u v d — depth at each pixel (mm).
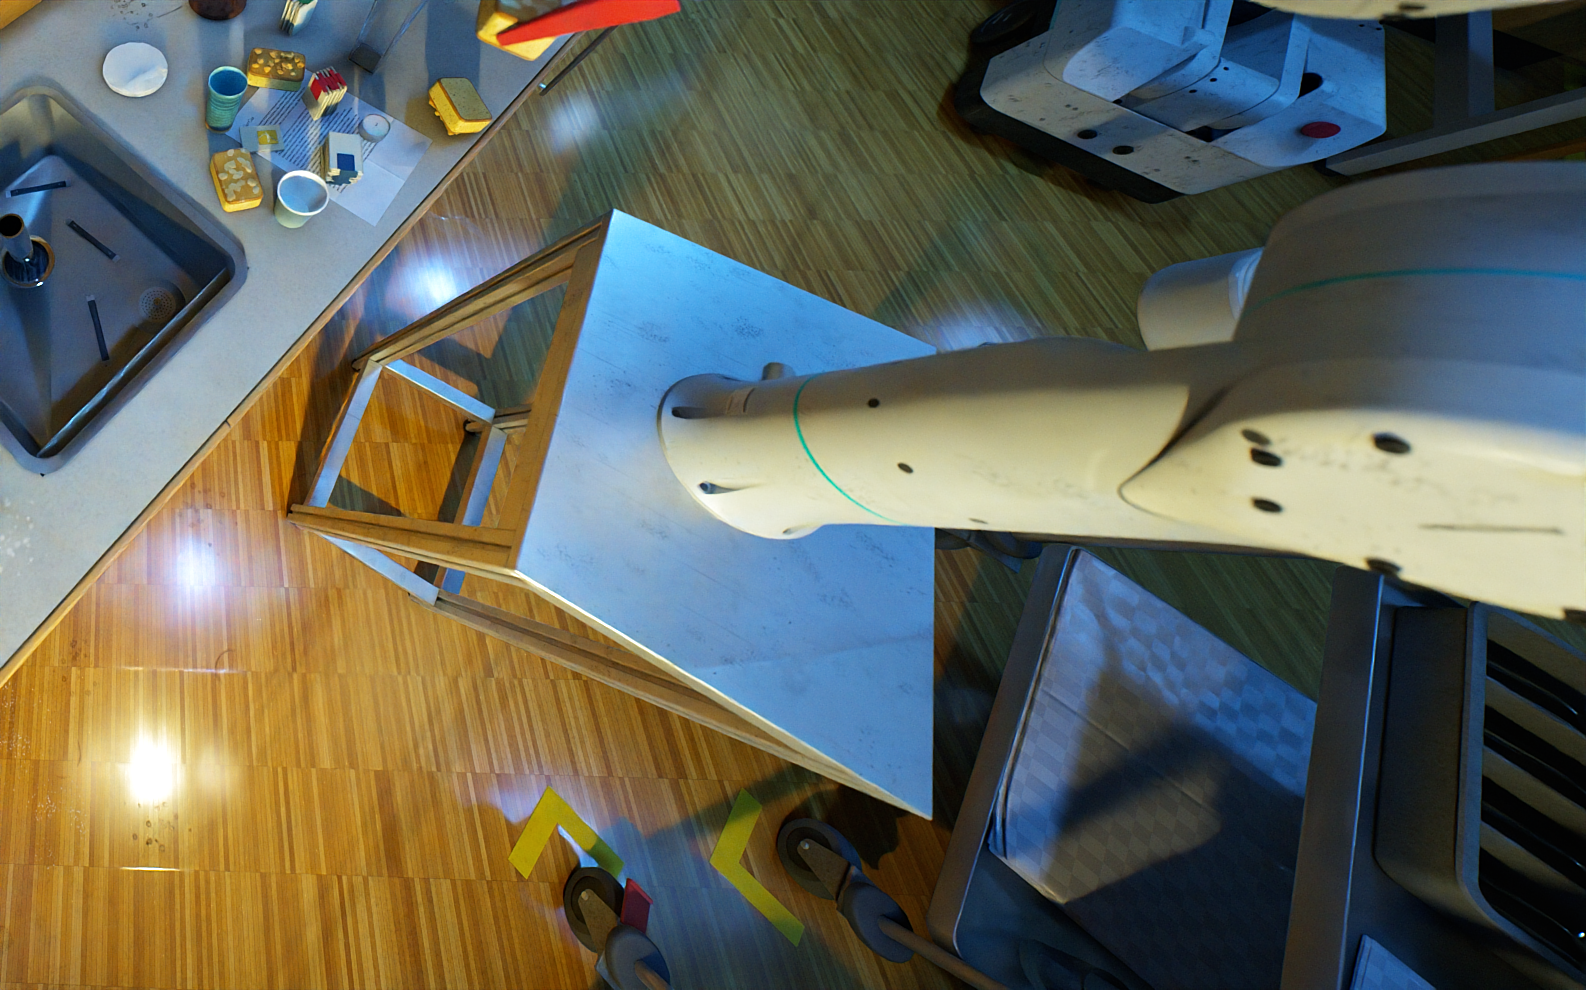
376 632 1281
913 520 447
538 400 662
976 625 1265
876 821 1133
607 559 556
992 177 1737
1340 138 1392
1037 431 362
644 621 534
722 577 548
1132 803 935
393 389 1506
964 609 1277
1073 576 1072
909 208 1698
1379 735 755
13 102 822
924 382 422
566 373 636
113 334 851
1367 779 737
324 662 1260
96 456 621
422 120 799
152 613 1305
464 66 838
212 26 881
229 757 1195
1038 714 988
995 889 909
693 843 1125
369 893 1104
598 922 1008
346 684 1243
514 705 1222
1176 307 821
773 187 1737
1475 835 667
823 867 1036
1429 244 280
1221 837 917
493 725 1208
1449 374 247
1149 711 984
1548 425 226
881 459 438
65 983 1062
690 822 1138
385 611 1298
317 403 1495
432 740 1200
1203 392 305
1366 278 285
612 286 674
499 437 1322
